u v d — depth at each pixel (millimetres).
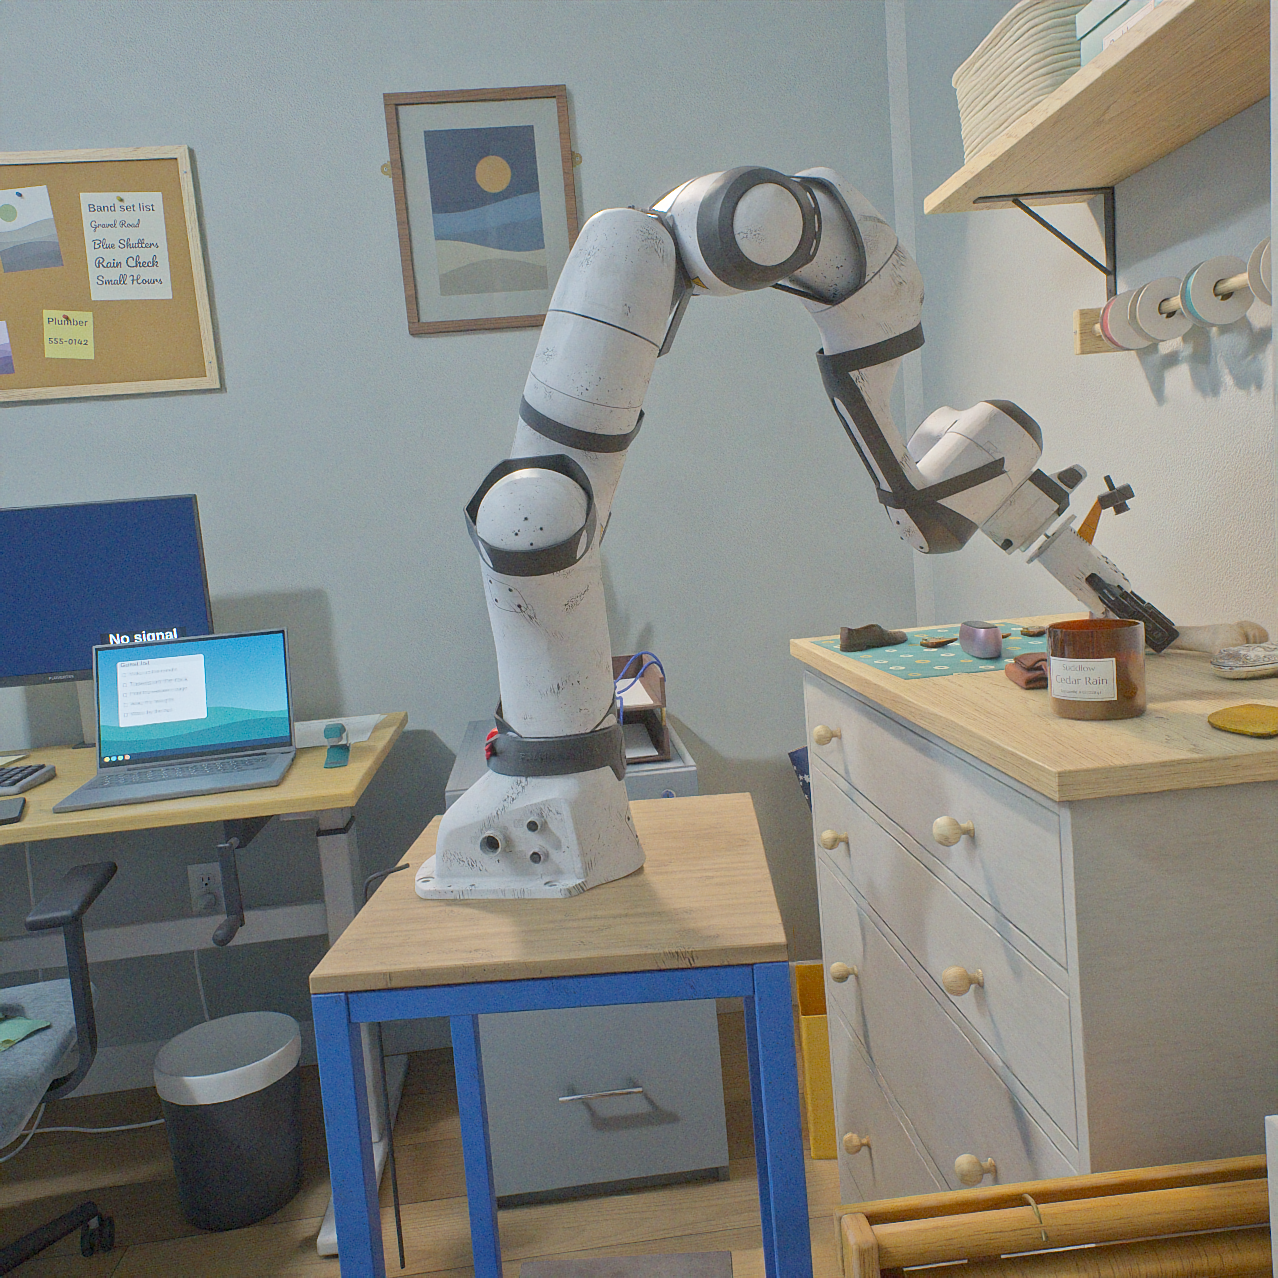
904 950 1301
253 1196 1877
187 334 2255
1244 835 854
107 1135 2212
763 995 887
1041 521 1279
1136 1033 862
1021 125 1314
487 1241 1382
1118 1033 861
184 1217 1912
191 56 2216
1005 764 916
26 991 1711
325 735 1827
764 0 2300
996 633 1349
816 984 2098
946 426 1267
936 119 2203
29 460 2261
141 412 2271
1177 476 1489
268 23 2222
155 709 1919
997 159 1393
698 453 2377
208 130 2231
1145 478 1566
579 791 1049
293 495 2312
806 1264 910
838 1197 1816
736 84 2311
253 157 2243
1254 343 1313
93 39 2198
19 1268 1834
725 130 2317
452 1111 2176
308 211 2261
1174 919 856
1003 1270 765
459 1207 1875
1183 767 834
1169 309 1359
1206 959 861
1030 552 1950
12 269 2215
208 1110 1836
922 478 1202
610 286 1007
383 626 2354
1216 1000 865
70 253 2222
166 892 2369
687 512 2387
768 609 2423
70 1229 1778
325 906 1977
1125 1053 863
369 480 2323
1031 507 1282
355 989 898
